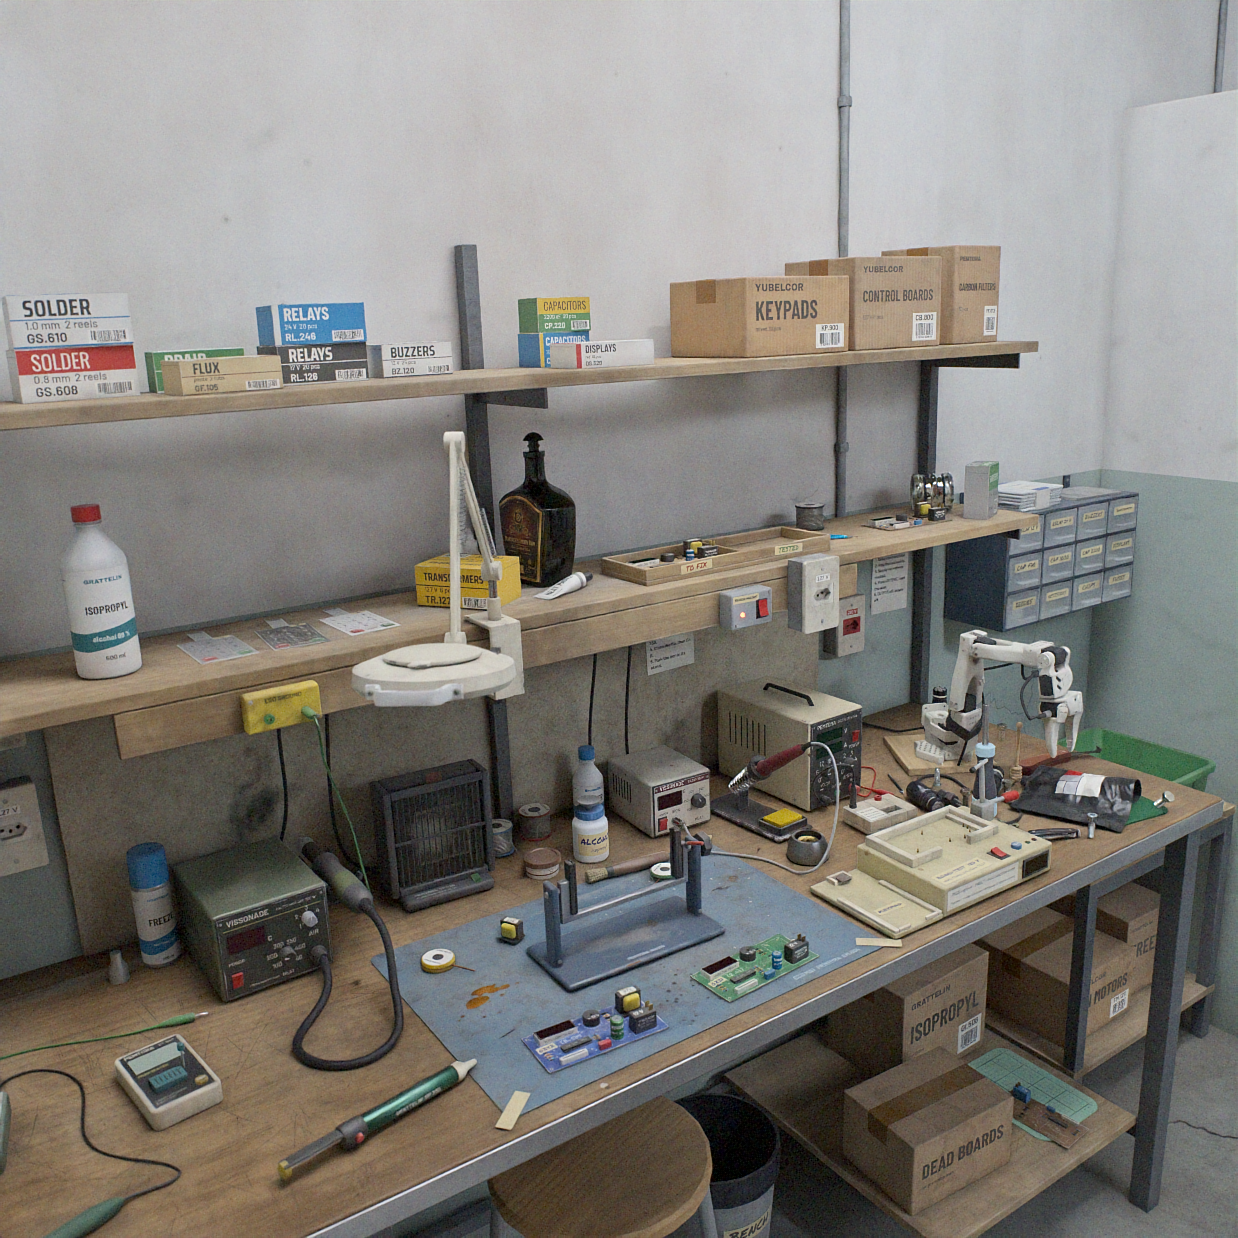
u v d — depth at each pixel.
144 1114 1.229
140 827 1.569
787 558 1.836
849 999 1.451
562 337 1.671
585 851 1.774
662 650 2.026
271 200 1.519
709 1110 2.110
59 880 1.532
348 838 1.752
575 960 1.488
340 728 1.709
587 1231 1.416
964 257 1.977
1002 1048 2.343
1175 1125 2.367
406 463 1.700
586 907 1.498
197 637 1.488
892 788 2.015
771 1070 2.310
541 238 1.754
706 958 1.501
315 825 1.717
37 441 1.417
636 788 1.867
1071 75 2.367
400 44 1.575
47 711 1.223
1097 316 2.569
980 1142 1.972
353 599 1.695
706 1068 1.327
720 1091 2.282
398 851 1.648
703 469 2.017
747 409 2.048
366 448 1.661
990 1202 1.941
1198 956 2.613
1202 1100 2.437
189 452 1.522
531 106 1.702
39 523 1.436
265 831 1.673
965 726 2.028
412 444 1.700
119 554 1.319
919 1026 2.209
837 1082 2.266
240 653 1.407
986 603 2.358
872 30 2.043
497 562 1.481
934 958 1.537
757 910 1.617
